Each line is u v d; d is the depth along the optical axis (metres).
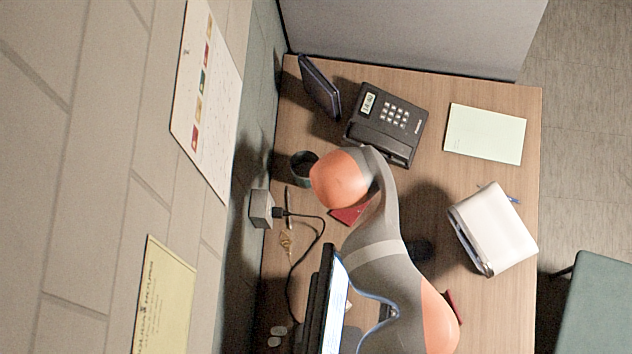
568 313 2.460
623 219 3.095
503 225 1.964
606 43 3.226
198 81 1.264
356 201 1.597
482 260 1.935
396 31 2.077
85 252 0.855
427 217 2.142
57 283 0.789
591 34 3.216
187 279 1.280
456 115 2.211
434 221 2.145
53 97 0.750
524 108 2.278
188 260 1.292
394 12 1.980
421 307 1.533
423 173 2.162
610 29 3.243
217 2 1.363
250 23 1.661
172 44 1.119
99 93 0.863
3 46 0.650
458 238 2.127
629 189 3.127
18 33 0.673
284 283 2.012
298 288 2.019
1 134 0.657
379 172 1.594
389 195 1.597
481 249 1.940
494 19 2.003
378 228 1.558
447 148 2.185
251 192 1.796
